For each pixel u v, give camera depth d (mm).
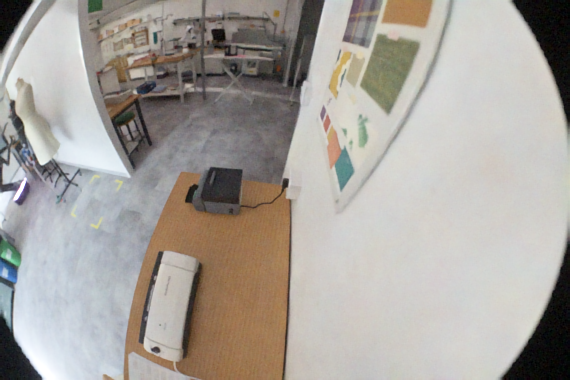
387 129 155
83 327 469
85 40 439
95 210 1225
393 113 144
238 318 423
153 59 2074
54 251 734
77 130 1031
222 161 1934
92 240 1026
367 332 128
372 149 184
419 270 98
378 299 135
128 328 299
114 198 1377
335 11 329
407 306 95
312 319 281
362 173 203
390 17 113
